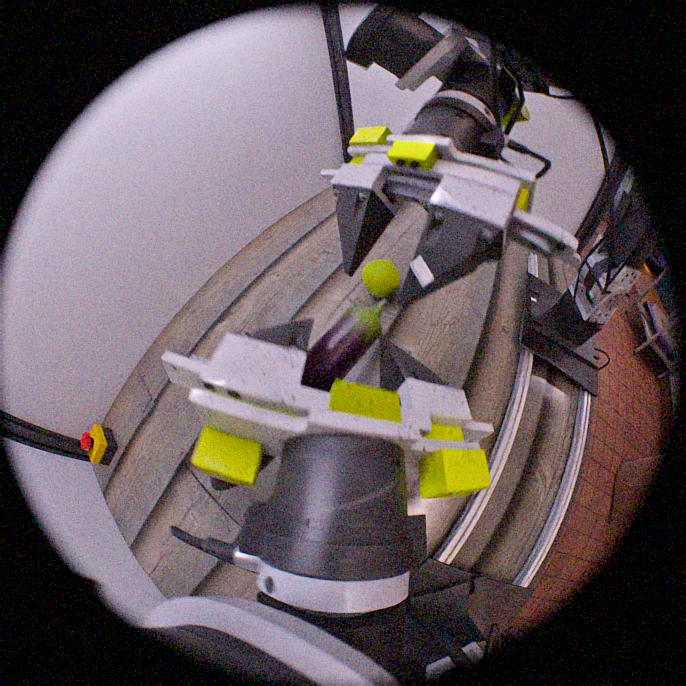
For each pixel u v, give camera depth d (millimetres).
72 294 214
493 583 134
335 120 507
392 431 78
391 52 54
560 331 276
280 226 583
